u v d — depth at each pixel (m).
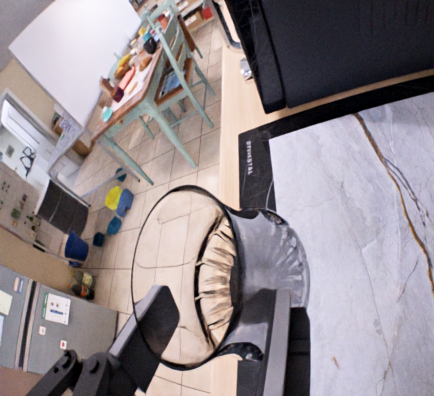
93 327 1.293
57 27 1.272
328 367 0.155
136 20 2.392
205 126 1.922
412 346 0.113
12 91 2.338
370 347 0.139
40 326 0.917
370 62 0.208
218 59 2.356
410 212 0.158
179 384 1.077
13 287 0.814
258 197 0.280
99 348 1.290
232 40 0.358
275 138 0.301
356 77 0.232
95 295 1.850
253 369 0.195
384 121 0.210
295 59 0.235
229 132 0.369
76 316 1.186
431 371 0.091
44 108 2.978
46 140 3.132
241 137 0.342
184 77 1.607
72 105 1.433
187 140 1.984
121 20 2.102
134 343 0.068
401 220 0.163
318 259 0.205
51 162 2.027
